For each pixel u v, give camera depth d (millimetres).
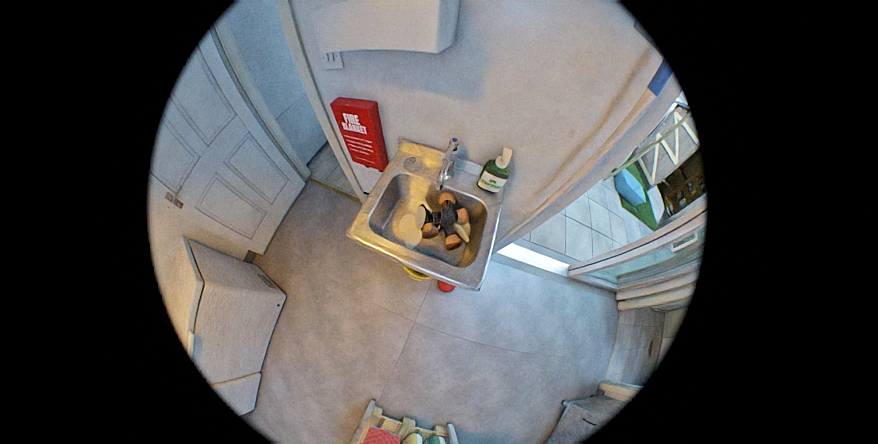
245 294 633
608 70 151
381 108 480
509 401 738
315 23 179
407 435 543
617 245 1329
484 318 1083
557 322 1027
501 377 854
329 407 661
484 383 840
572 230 1415
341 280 1172
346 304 1093
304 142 1487
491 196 526
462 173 562
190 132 336
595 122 249
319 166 1665
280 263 1177
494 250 1090
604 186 1738
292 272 1156
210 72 296
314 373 796
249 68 598
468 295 1163
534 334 1001
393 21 173
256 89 693
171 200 292
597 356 795
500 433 573
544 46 192
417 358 943
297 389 685
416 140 550
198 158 449
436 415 711
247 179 888
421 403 765
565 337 955
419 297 1151
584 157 331
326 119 586
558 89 246
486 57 262
